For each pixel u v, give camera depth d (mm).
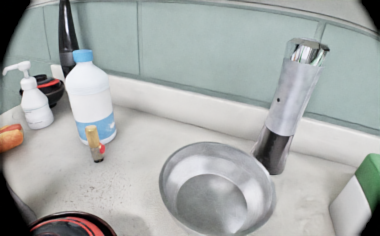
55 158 324
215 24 365
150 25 410
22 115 435
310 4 293
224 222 251
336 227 239
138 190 289
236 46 373
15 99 813
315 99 367
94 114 332
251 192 286
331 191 316
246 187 298
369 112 336
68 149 350
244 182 305
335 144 374
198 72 427
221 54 390
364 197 200
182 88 465
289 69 264
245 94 414
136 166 334
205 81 432
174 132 443
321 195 307
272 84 384
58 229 143
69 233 142
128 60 474
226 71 404
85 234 147
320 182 336
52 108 484
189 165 320
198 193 292
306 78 253
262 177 275
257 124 416
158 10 388
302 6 299
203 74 425
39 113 381
